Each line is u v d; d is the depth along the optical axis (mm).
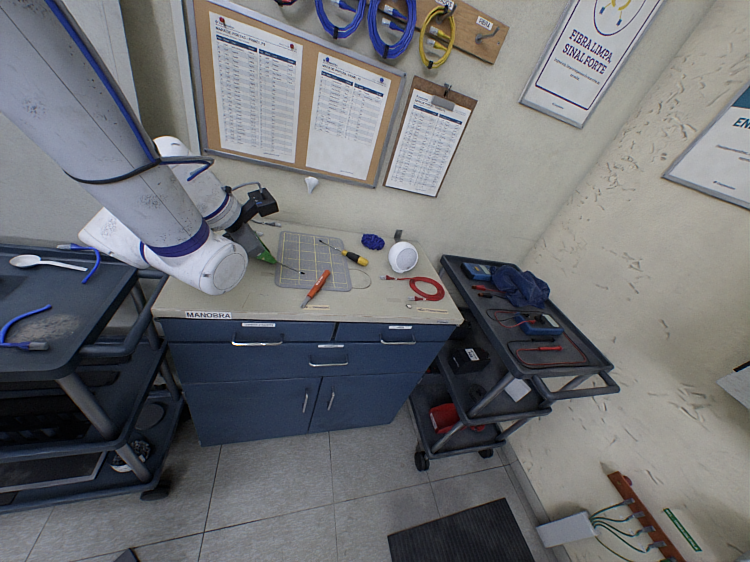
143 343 844
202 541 897
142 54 635
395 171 938
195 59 651
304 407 927
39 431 583
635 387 948
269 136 793
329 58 707
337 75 734
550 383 1242
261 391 865
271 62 687
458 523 1141
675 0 806
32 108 214
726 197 776
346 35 658
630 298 981
